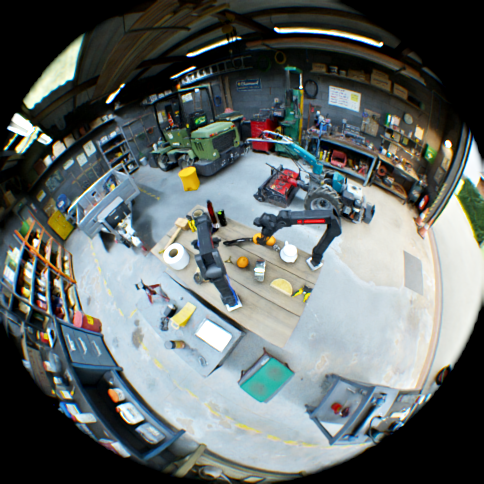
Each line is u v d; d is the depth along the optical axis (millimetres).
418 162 1525
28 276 553
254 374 758
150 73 2657
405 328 860
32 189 1348
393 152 1941
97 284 1819
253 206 2470
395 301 1144
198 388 971
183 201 2805
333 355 1026
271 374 741
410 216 1888
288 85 1979
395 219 1917
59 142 1632
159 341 1313
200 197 2805
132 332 1363
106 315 1484
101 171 3587
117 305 1594
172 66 2578
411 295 1082
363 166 2346
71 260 2245
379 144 2099
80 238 2696
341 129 2514
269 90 2719
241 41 1696
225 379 1041
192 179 2809
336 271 1609
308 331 1257
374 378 652
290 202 2384
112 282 1836
